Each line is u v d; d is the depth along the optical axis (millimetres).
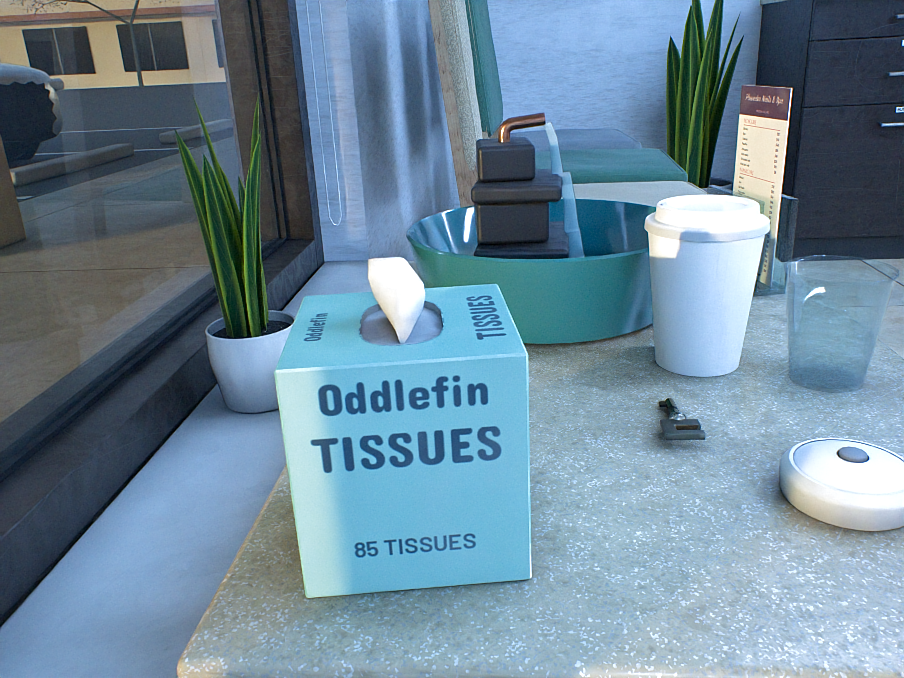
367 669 343
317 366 345
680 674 332
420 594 386
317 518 371
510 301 676
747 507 444
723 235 564
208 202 710
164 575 540
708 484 469
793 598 371
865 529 417
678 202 627
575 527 433
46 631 492
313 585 384
